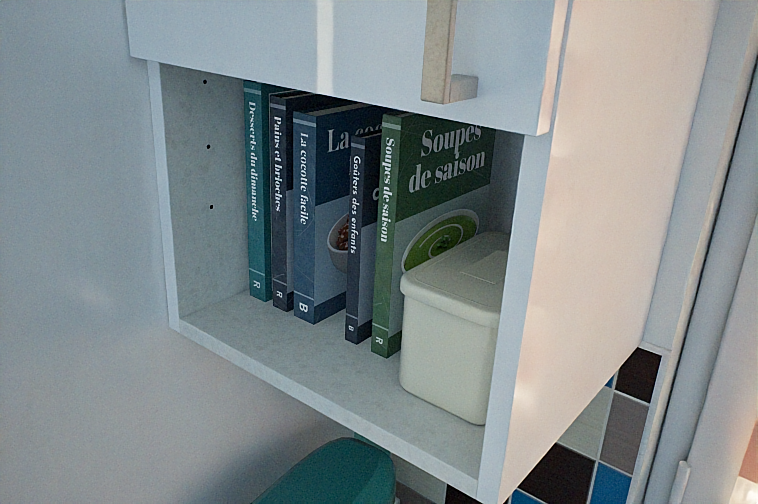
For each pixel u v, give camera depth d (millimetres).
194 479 813
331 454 839
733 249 703
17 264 565
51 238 583
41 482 643
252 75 499
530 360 459
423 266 582
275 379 619
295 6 454
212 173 680
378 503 793
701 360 757
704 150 642
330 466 819
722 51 610
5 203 543
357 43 430
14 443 609
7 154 534
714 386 734
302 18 453
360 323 660
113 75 587
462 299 526
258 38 484
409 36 404
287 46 469
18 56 520
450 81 360
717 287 724
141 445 730
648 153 549
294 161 648
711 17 589
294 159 647
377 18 415
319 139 626
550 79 364
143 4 557
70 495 674
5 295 564
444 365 553
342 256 705
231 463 860
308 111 644
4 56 512
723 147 634
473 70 383
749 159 670
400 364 591
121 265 647
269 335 674
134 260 657
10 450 608
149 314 690
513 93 372
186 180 656
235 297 747
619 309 616
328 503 762
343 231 694
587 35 383
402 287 557
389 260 606
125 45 588
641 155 535
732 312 700
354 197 612
